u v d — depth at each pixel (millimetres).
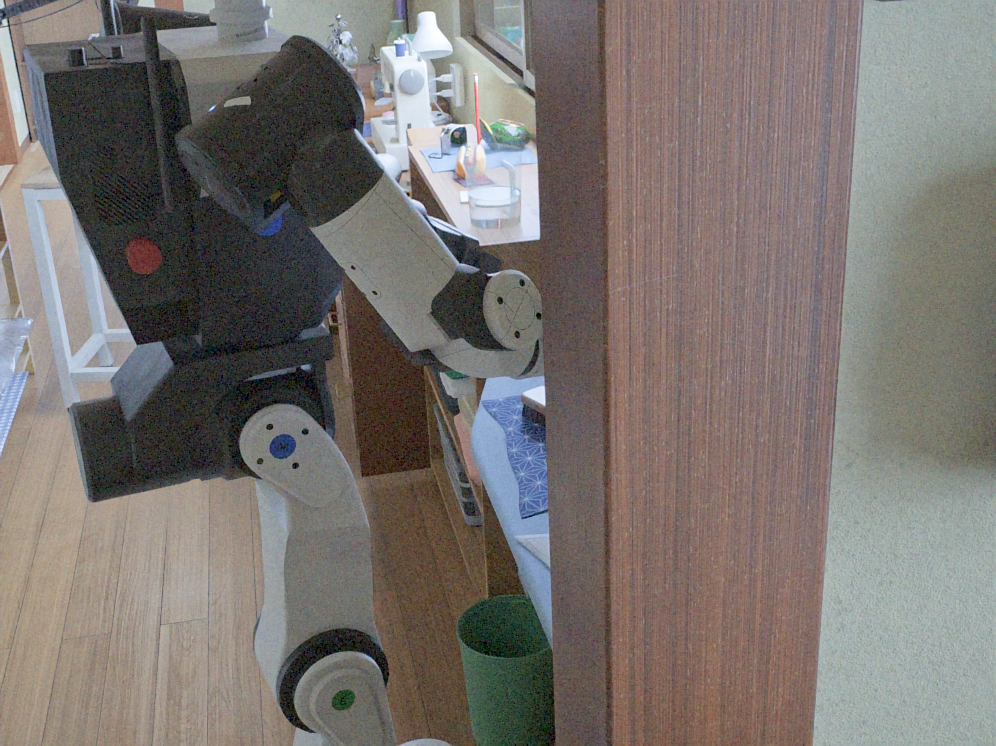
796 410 654
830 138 600
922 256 644
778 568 691
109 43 1287
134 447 1338
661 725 716
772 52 578
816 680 728
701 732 724
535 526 1594
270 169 1082
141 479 1366
